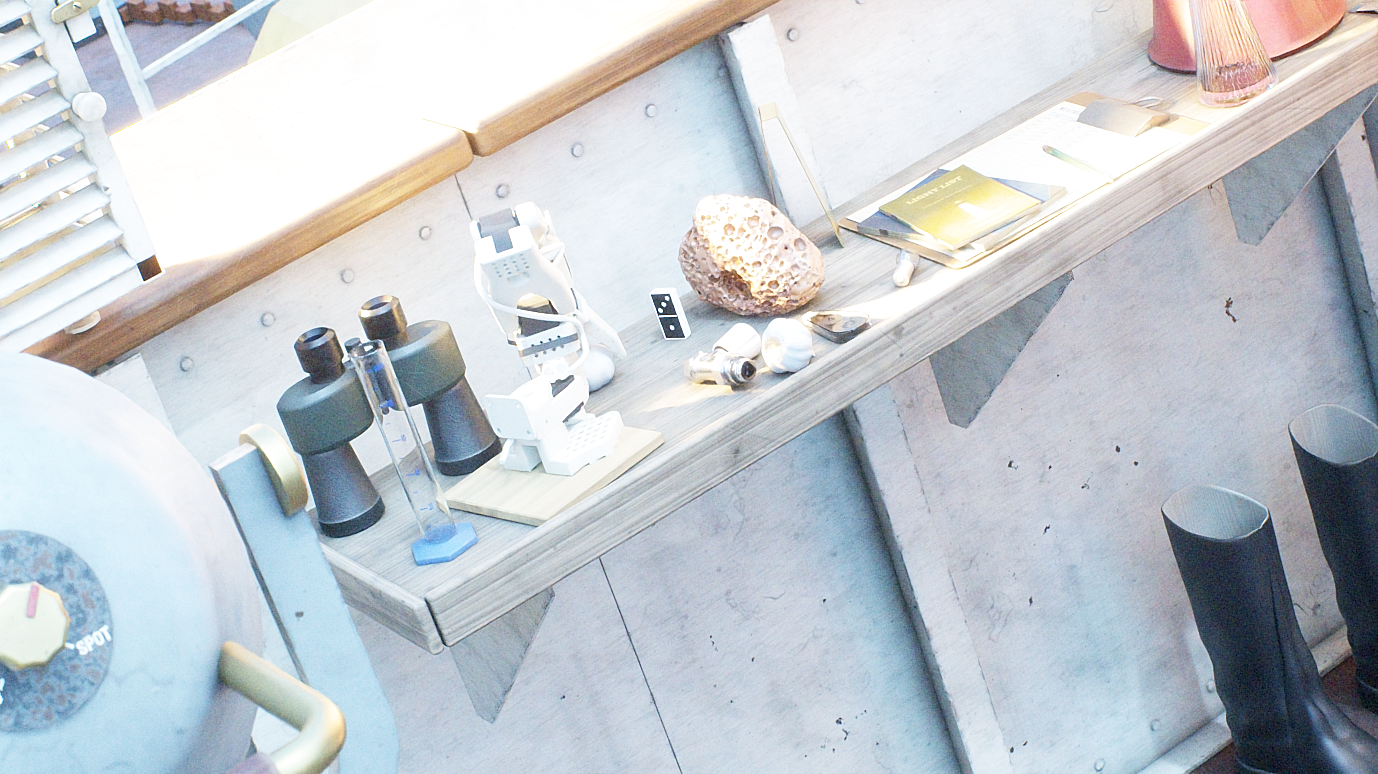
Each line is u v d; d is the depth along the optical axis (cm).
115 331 277.6
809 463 330.3
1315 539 373.0
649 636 323.7
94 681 153.9
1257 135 303.7
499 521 276.9
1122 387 351.6
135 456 161.2
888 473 327.8
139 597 156.6
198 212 302.1
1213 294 356.3
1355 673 363.0
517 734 317.3
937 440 338.9
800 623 333.8
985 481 343.6
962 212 301.7
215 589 161.5
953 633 336.8
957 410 329.9
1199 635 349.0
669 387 290.9
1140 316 351.0
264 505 180.5
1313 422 352.6
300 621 183.2
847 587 336.2
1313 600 374.9
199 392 290.9
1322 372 368.2
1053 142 313.3
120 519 157.5
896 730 343.8
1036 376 344.5
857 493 334.4
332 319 297.0
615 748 324.2
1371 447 349.9
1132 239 348.2
